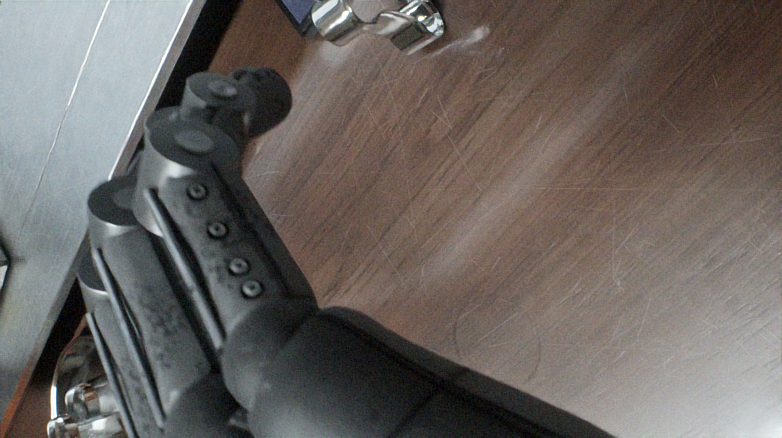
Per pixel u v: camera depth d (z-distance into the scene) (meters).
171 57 0.438
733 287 0.319
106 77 0.476
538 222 0.374
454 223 0.406
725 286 0.321
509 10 0.366
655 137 0.330
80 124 0.506
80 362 0.694
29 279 0.593
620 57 0.334
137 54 0.451
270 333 0.092
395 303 0.442
